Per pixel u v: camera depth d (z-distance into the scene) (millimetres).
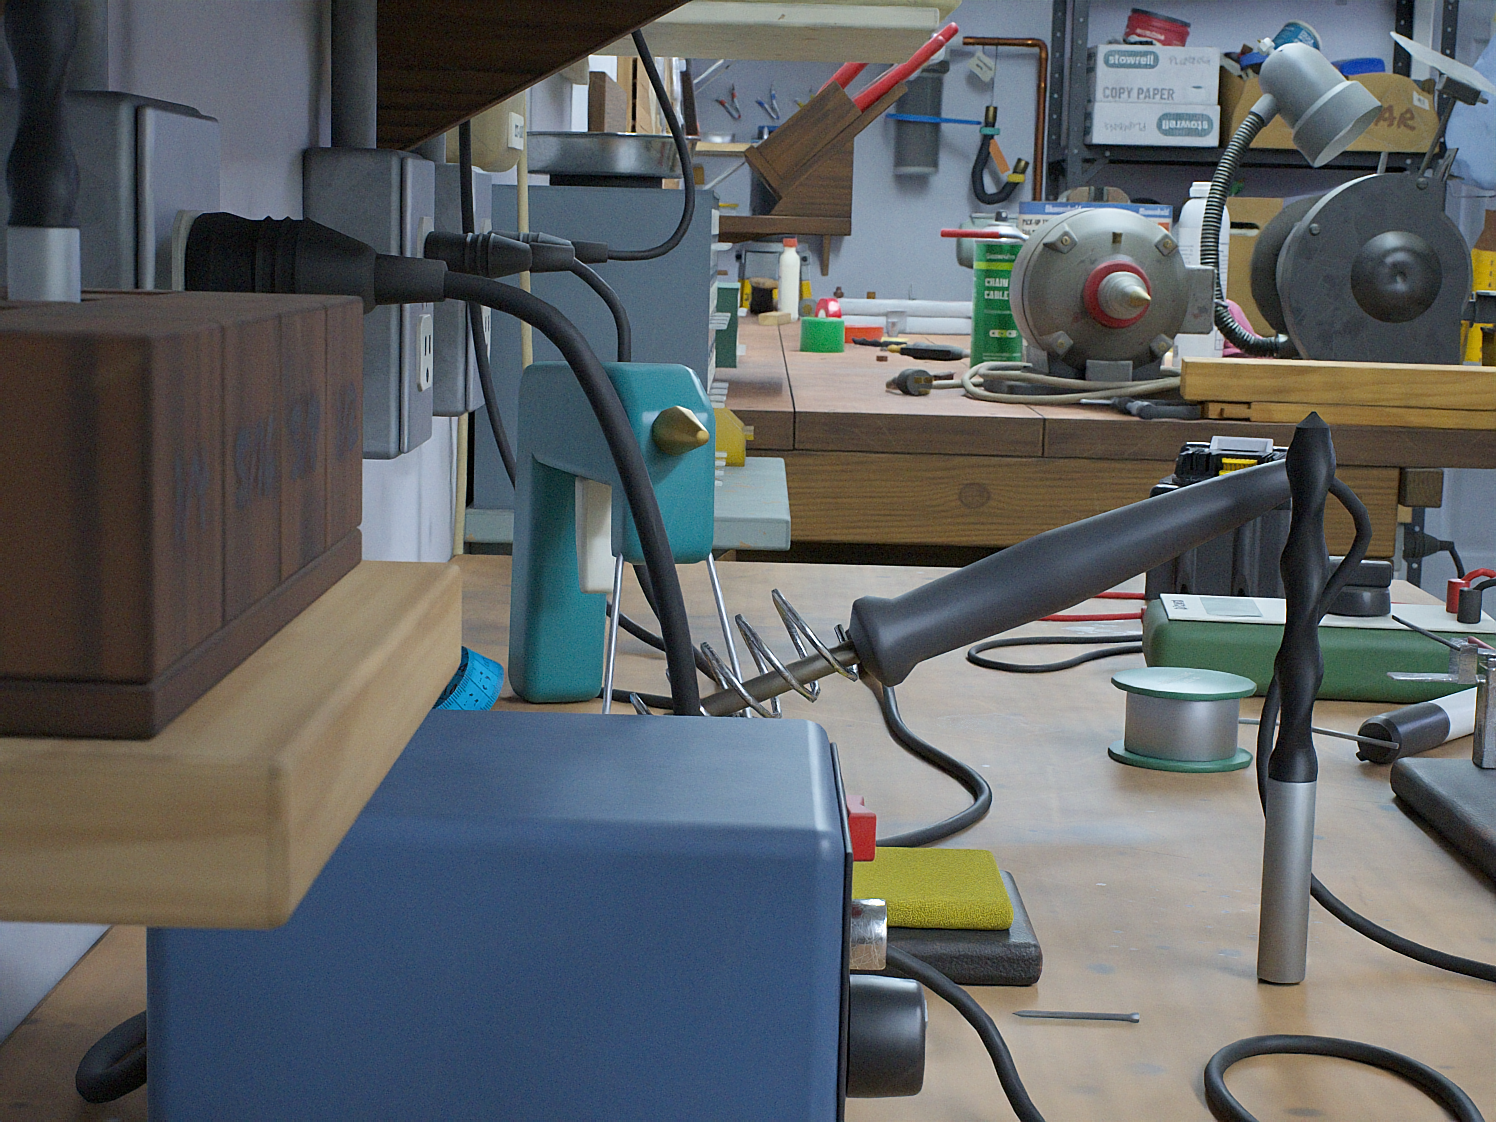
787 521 1499
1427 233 2536
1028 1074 579
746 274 5528
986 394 2582
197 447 272
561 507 982
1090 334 2555
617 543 870
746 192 6435
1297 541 637
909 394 2655
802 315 4734
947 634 663
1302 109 2716
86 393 250
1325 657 1052
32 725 255
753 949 457
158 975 459
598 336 1489
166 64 731
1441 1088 568
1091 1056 593
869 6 1908
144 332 251
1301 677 642
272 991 458
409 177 953
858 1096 486
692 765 506
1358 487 2389
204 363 274
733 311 3054
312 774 263
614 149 1518
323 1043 460
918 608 663
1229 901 735
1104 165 6420
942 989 548
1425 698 1052
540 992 458
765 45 2113
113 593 253
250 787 249
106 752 250
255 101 861
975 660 1125
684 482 864
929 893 659
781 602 662
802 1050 459
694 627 1208
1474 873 776
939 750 913
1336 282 2543
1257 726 1000
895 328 4053
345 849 455
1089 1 5914
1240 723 948
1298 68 2715
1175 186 6427
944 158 6420
